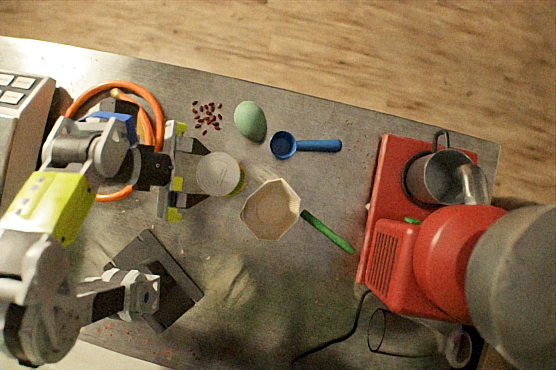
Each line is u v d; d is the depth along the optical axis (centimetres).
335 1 154.9
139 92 62.7
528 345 30.2
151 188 63.5
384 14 154.7
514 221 27.1
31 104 57.0
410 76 153.5
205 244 63.1
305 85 153.3
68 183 32.3
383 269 49.2
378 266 52.0
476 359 66.1
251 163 63.7
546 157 152.2
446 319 43.1
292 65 153.7
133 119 45.4
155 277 54.5
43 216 29.3
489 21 154.7
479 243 29.6
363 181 63.5
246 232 63.2
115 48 154.0
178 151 51.2
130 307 44.8
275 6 154.7
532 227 32.8
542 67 153.9
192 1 154.8
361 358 62.3
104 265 62.9
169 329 62.5
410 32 154.3
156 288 54.7
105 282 44.7
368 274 56.3
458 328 62.5
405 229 44.6
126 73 64.3
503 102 153.2
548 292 32.8
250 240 63.1
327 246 63.1
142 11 154.7
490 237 28.5
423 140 63.8
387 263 48.0
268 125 63.9
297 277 62.9
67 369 44.1
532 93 153.4
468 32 154.5
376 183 60.5
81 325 32.3
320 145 61.1
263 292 62.7
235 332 62.5
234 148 63.8
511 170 151.9
